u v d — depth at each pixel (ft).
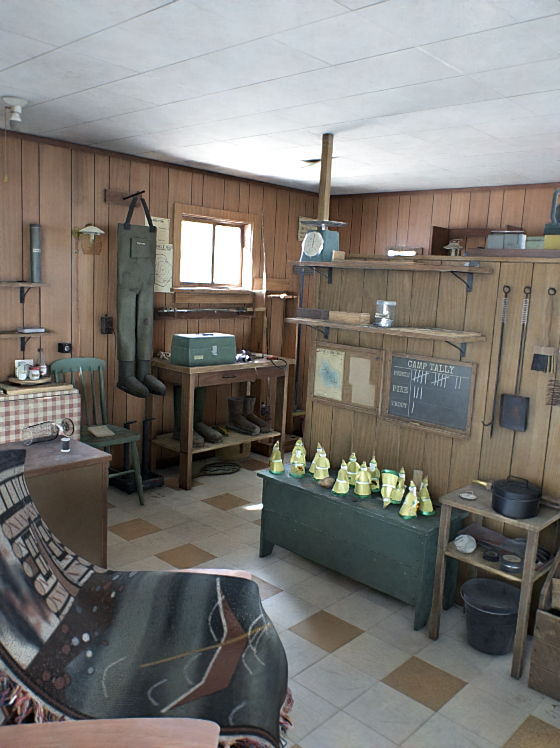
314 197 17.798
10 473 5.215
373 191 16.935
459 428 9.173
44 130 11.390
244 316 16.386
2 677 3.988
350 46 6.491
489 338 8.794
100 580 5.522
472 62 6.762
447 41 6.217
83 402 13.438
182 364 13.474
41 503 6.545
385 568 8.983
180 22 6.094
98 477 7.000
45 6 5.891
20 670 4.186
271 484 10.401
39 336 12.516
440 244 15.496
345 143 11.141
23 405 10.894
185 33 6.370
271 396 17.697
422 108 8.642
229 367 14.012
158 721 3.720
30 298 12.272
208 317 15.508
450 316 9.167
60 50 7.082
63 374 12.656
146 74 7.789
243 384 16.566
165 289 14.530
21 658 4.257
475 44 6.255
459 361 9.076
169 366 13.658
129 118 10.135
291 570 10.293
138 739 3.577
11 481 5.175
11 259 11.898
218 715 4.307
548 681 7.416
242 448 16.035
